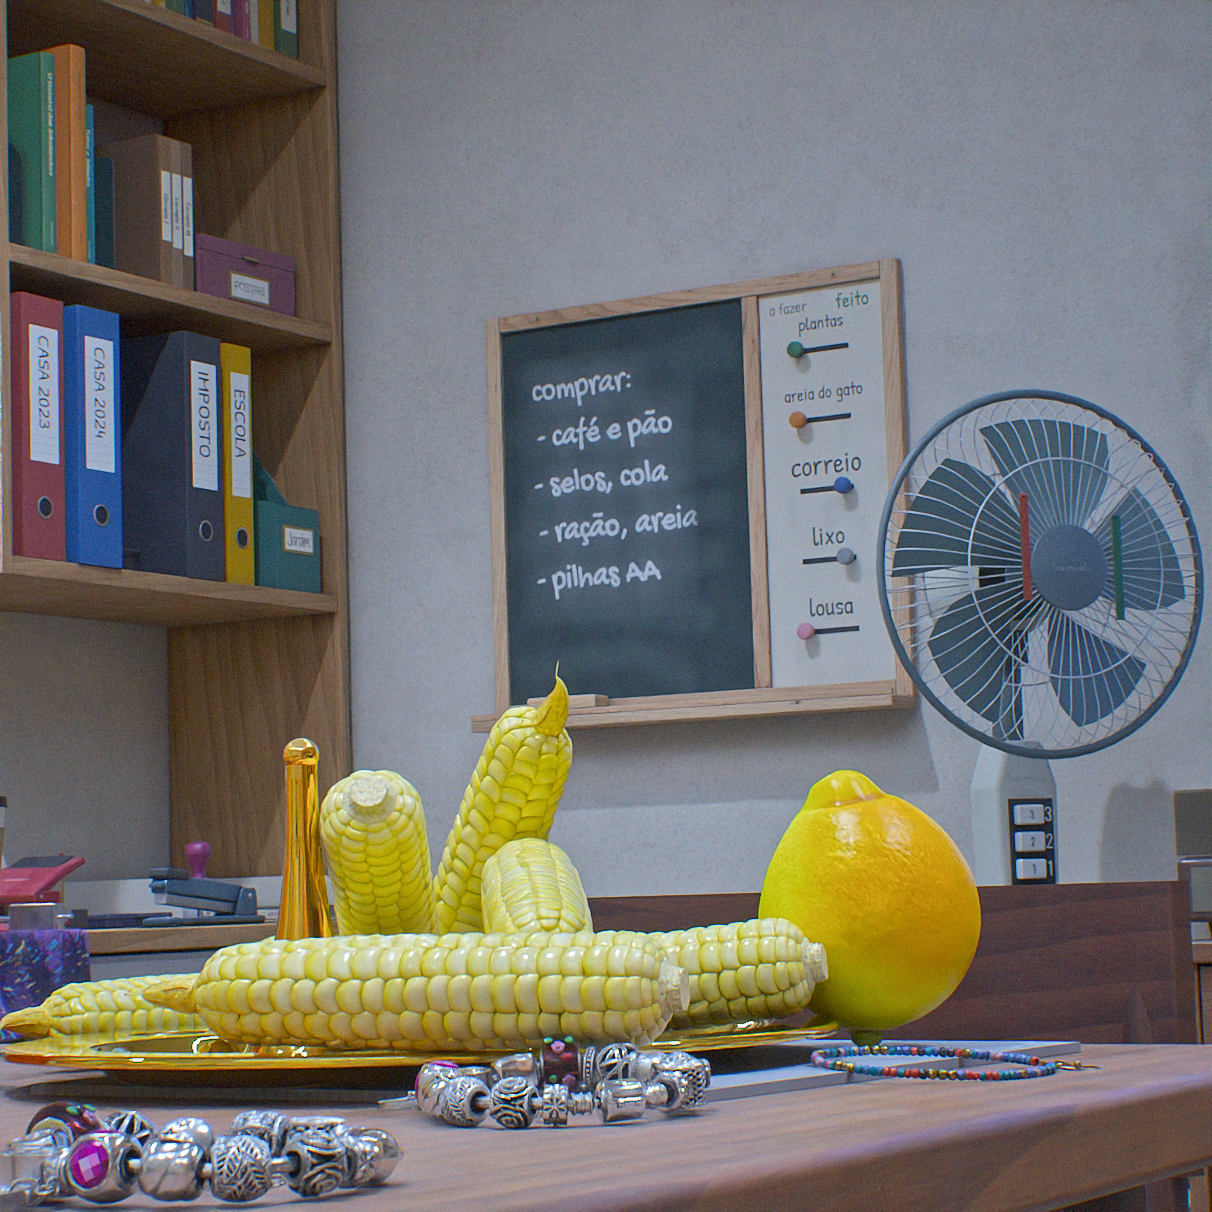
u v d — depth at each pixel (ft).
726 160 12.069
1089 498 10.142
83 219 11.591
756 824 11.773
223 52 12.440
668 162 12.214
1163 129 11.090
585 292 12.380
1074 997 4.121
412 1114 2.330
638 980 2.355
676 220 12.173
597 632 12.195
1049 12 11.368
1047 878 10.159
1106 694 10.145
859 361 11.654
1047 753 9.993
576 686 12.229
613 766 12.139
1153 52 11.134
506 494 12.480
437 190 12.816
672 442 12.074
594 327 12.312
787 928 2.784
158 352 12.034
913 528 9.952
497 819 2.944
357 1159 1.698
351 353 12.994
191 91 13.019
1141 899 4.049
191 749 13.133
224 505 12.211
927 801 11.392
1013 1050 2.800
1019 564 10.047
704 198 12.111
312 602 12.606
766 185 11.963
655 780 12.030
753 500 11.828
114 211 11.923
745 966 2.766
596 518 12.238
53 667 12.581
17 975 9.994
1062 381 11.227
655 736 12.045
